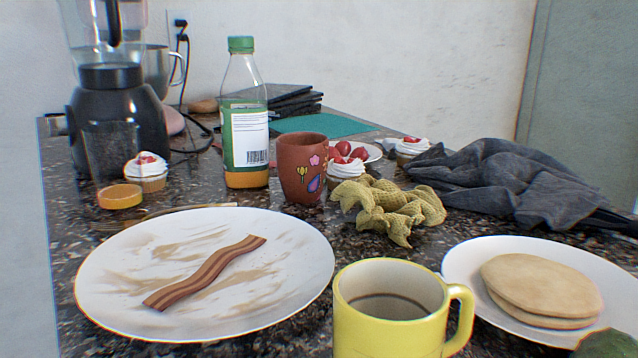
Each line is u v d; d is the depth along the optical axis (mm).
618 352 327
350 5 1595
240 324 412
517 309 438
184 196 723
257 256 544
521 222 630
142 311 439
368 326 295
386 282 368
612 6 1800
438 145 837
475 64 1991
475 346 411
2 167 1218
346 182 613
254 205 693
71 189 745
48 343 1423
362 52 1679
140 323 413
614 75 1836
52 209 673
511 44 2067
